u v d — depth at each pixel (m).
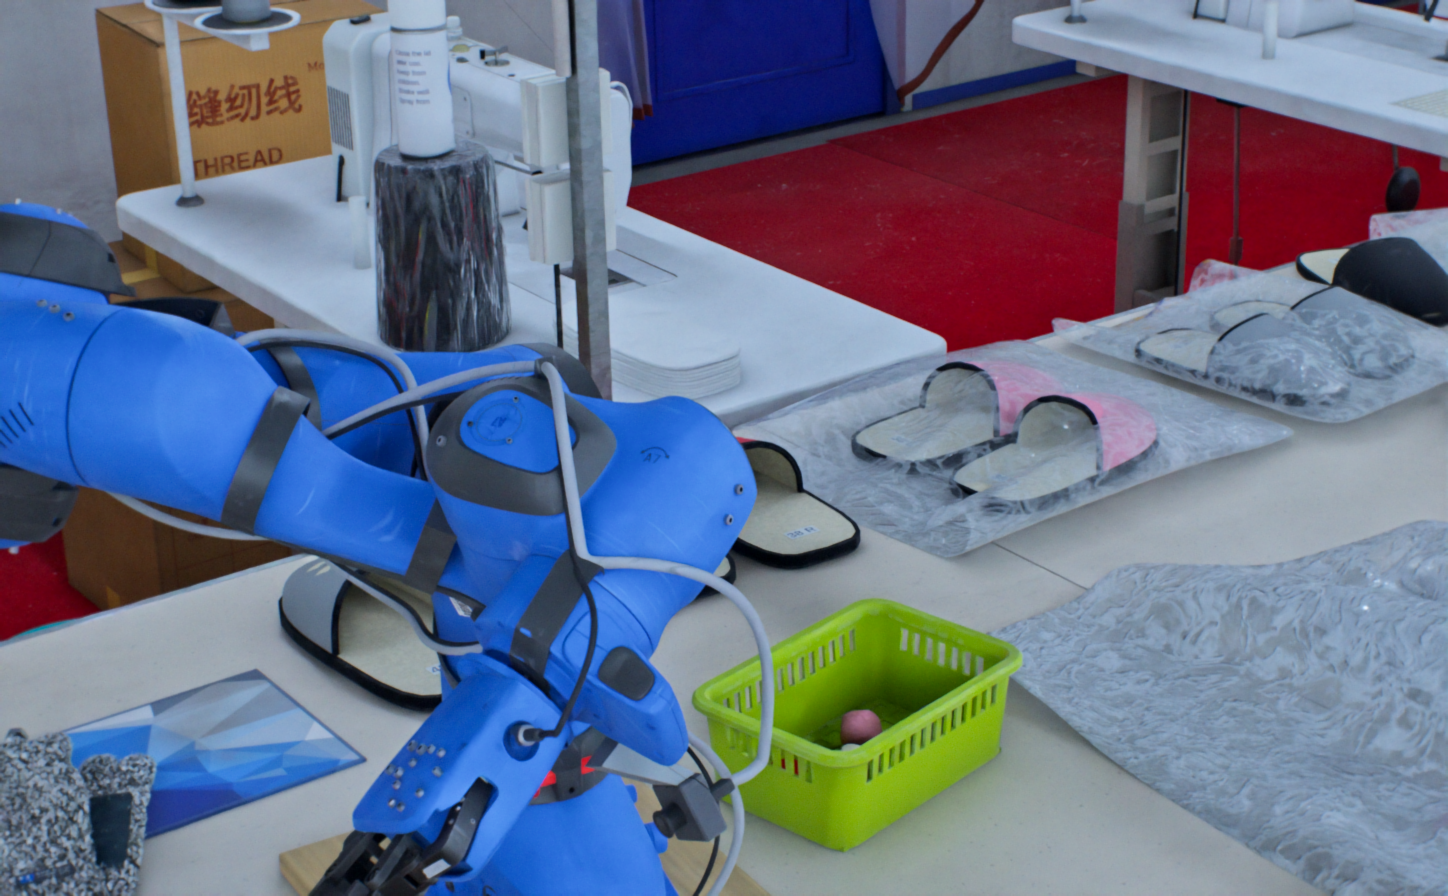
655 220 3.418
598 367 2.533
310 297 3.149
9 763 1.984
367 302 3.128
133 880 1.872
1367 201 5.963
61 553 4.277
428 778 1.294
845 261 5.633
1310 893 1.851
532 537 1.387
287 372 1.665
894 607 2.092
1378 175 6.154
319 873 1.867
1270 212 5.901
